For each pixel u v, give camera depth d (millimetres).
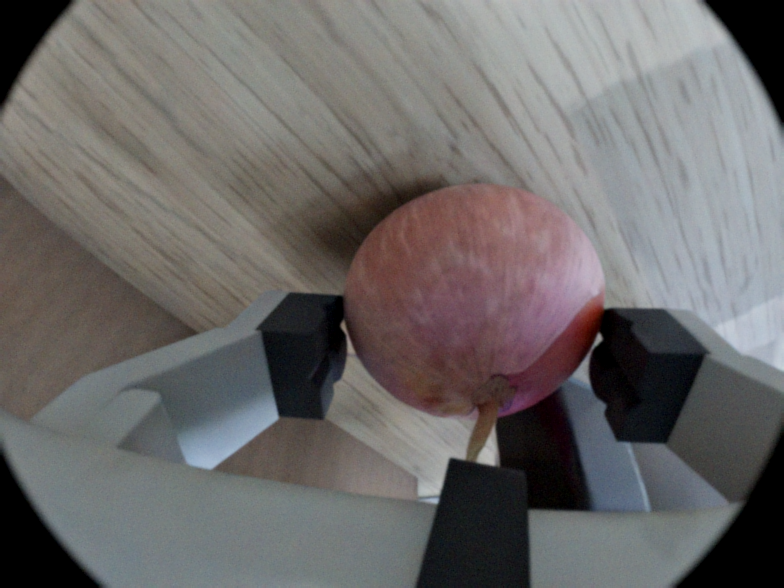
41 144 77
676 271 86
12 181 85
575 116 65
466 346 53
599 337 104
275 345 57
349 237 89
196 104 70
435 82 64
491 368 54
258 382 57
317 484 134
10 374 72
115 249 99
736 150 64
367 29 59
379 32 59
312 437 142
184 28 60
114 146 77
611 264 87
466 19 57
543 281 52
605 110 64
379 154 74
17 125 74
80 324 91
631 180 72
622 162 70
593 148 69
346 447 154
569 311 54
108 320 98
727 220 75
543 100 64
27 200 89
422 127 70
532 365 55
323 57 63
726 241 79
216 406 52
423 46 60
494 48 59
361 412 146
